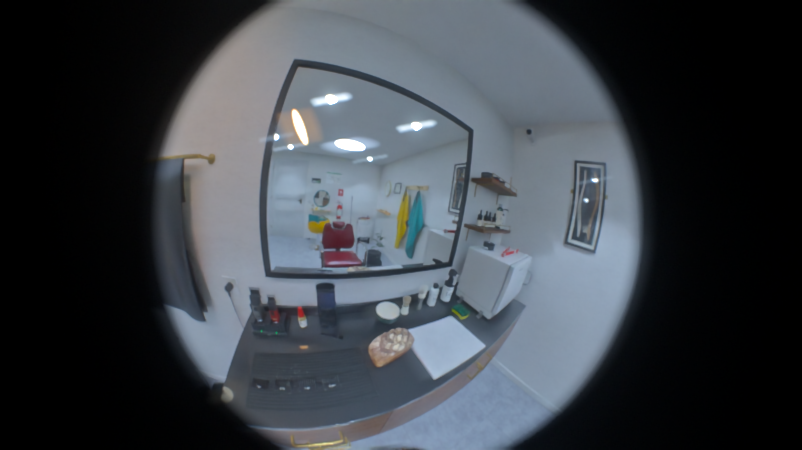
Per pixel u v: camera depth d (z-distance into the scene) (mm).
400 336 417
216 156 257
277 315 374
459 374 364
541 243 822
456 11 233
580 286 481
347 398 231
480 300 674
